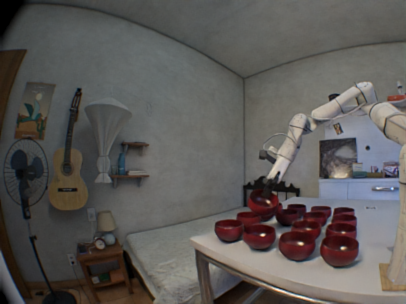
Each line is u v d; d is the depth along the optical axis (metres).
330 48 1.775
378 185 1.185
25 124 0.420
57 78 0.628
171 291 0.625
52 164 0.690
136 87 1.333
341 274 0.315
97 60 0.932
